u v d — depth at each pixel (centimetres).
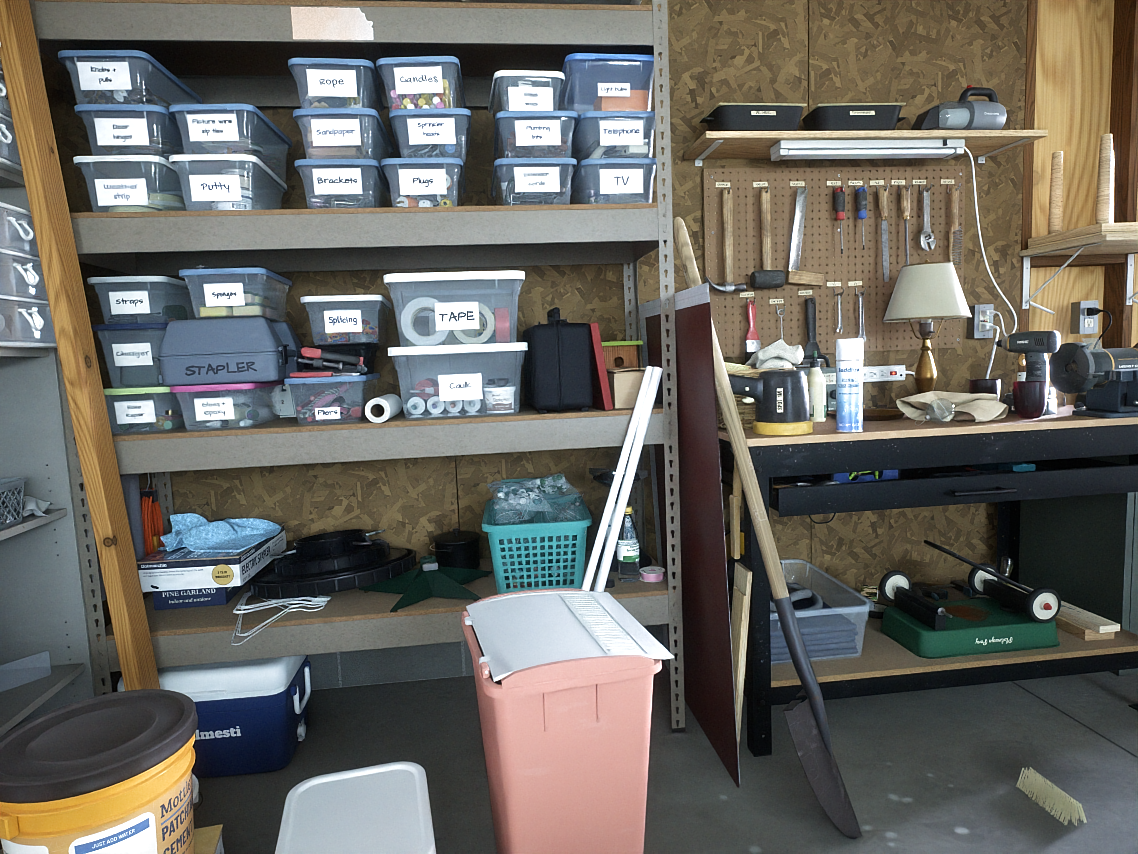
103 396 171.1
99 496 165.6
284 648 186.8
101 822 90.0
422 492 235.6
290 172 220.9
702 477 179.9
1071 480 188.8
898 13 238.9
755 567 183.0
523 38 178.9
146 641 176.2
